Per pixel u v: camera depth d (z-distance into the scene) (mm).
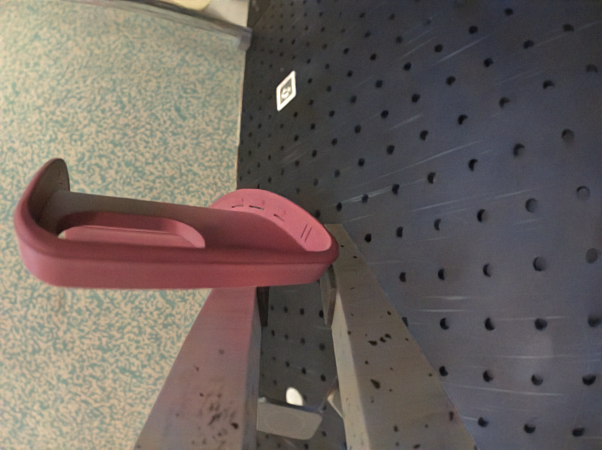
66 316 439
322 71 462
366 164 366
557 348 157
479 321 224
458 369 232
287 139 538
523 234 199
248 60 780
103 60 559
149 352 533
